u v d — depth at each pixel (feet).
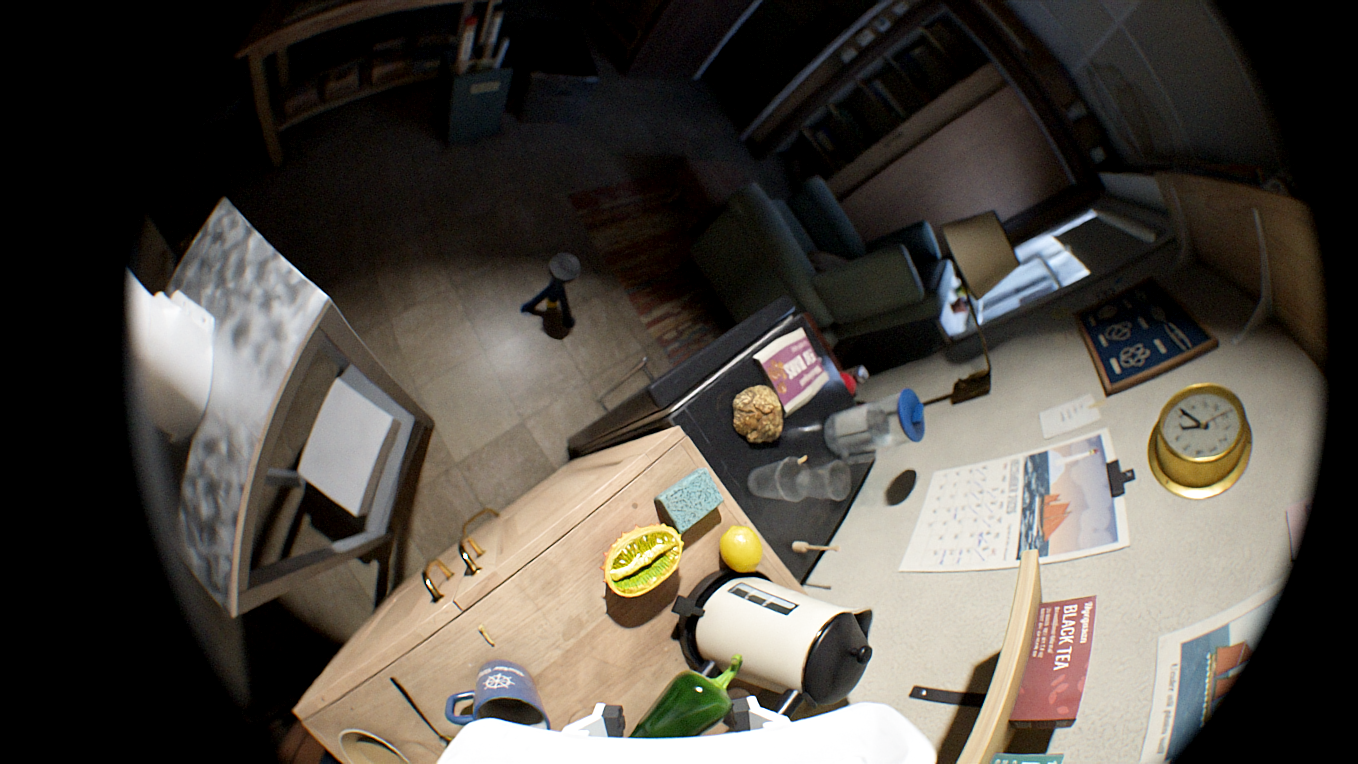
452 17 4.288
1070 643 0.433
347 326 0.964
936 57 6.295
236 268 0.385
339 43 2.160
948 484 2.067
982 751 0.275
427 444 2.916
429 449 2.914
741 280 5.069
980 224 2.587
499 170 4.417
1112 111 2.369
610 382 4.567
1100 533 0.856
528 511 1.946
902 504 2.246
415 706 0.467
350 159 2.728
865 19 5.225
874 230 8.017
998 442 2.042
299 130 1.910
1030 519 1.301
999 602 1.046
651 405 1.926
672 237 6.079
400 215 3.266
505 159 4.527
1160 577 0.400
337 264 2.546
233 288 0.376
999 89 4.512
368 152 2.955
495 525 2.214
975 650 0.912
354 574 1.772
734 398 2.178
